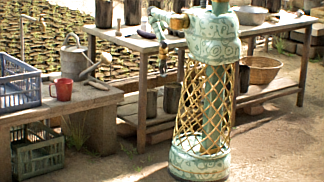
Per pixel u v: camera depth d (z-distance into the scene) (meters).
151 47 3.993
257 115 5.064
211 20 3.540
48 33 6.591
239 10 4.837
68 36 4.262
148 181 3.877
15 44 6.078
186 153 3.849
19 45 6.078
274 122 4.929
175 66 5.627
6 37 6.319
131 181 3.872
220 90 3.742
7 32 6.542
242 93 4.928
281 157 4.294
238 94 4.827
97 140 4.187
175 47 4.128
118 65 5.567
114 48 6.087
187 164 3.821
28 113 3.660
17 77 3.605
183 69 5.119
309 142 4.576
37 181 3.819
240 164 4.169
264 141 4.556
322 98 5.536
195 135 3.779
